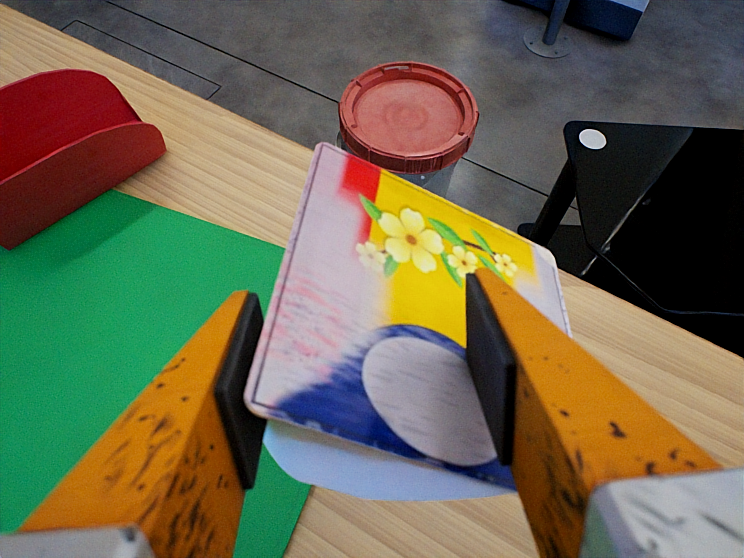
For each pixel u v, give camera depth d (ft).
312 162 0.426
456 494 0.415
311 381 0.301
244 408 0.296
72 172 0.955
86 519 0.190
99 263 0.995
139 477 0.207
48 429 0.838
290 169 1.139
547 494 0.231
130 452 0.221
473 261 0.460
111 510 0.193
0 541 0.168
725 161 3.067
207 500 0.242
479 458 0.323
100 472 0.211
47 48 1.328
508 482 0.322
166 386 0.262
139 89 1.256
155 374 0.888
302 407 0.287
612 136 3.147
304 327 0.322
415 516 0.800
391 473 0.393
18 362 0.893
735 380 0.917
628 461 0.192
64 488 0.205
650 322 0.971
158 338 0.921
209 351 0.289
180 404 0.248
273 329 0.309
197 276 0.985
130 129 0.983
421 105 4.020
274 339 0.305
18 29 1.365
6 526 0.766
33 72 1.282
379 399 0.318
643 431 0.205
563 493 0.208
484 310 0.310
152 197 1.094
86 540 0.166
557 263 4.000
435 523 0.795
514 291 0.321
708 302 2.592
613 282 3.926
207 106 1.231
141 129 1.006
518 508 0.808
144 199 1.091
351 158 0.456
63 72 1.031
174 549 0.201
